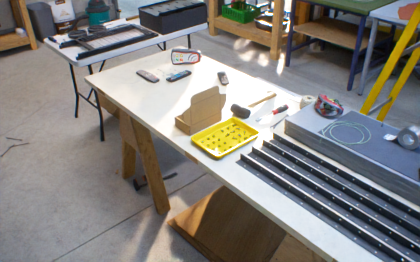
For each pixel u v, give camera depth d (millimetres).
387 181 1523
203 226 2383
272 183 1576
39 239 2353
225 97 1924
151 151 2377
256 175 1619
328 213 1416
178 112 2053
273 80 4052
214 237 2311
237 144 1800
